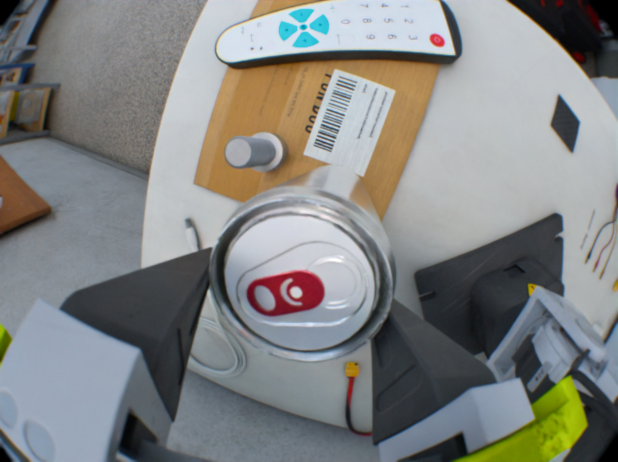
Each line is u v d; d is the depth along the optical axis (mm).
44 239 396
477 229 198
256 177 213
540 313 133
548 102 142
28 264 308
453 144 181
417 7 127
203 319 274
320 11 143
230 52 164
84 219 551
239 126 201
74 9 737
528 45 126
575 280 185
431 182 194
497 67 147
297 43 155
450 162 186
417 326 76
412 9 128
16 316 204
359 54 155
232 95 193
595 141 131
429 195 198
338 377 273
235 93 193
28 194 439
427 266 216
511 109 158
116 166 1009
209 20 175
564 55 110
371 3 133
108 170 940
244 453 243
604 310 180
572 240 175
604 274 169
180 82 199
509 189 181
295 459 255
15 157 631
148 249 262
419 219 205
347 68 173
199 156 215
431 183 194
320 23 146
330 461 263
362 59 165
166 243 255
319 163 201
